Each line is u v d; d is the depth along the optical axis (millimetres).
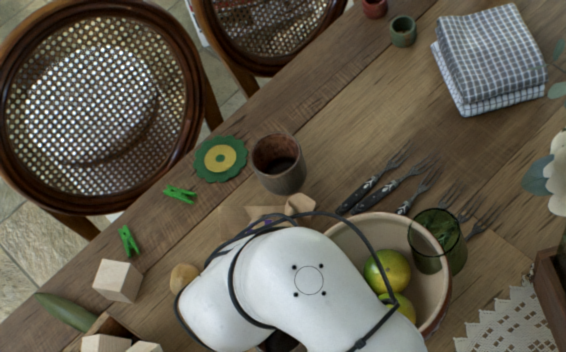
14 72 1122
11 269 2077
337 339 481
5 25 2465
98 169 1361
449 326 1007
